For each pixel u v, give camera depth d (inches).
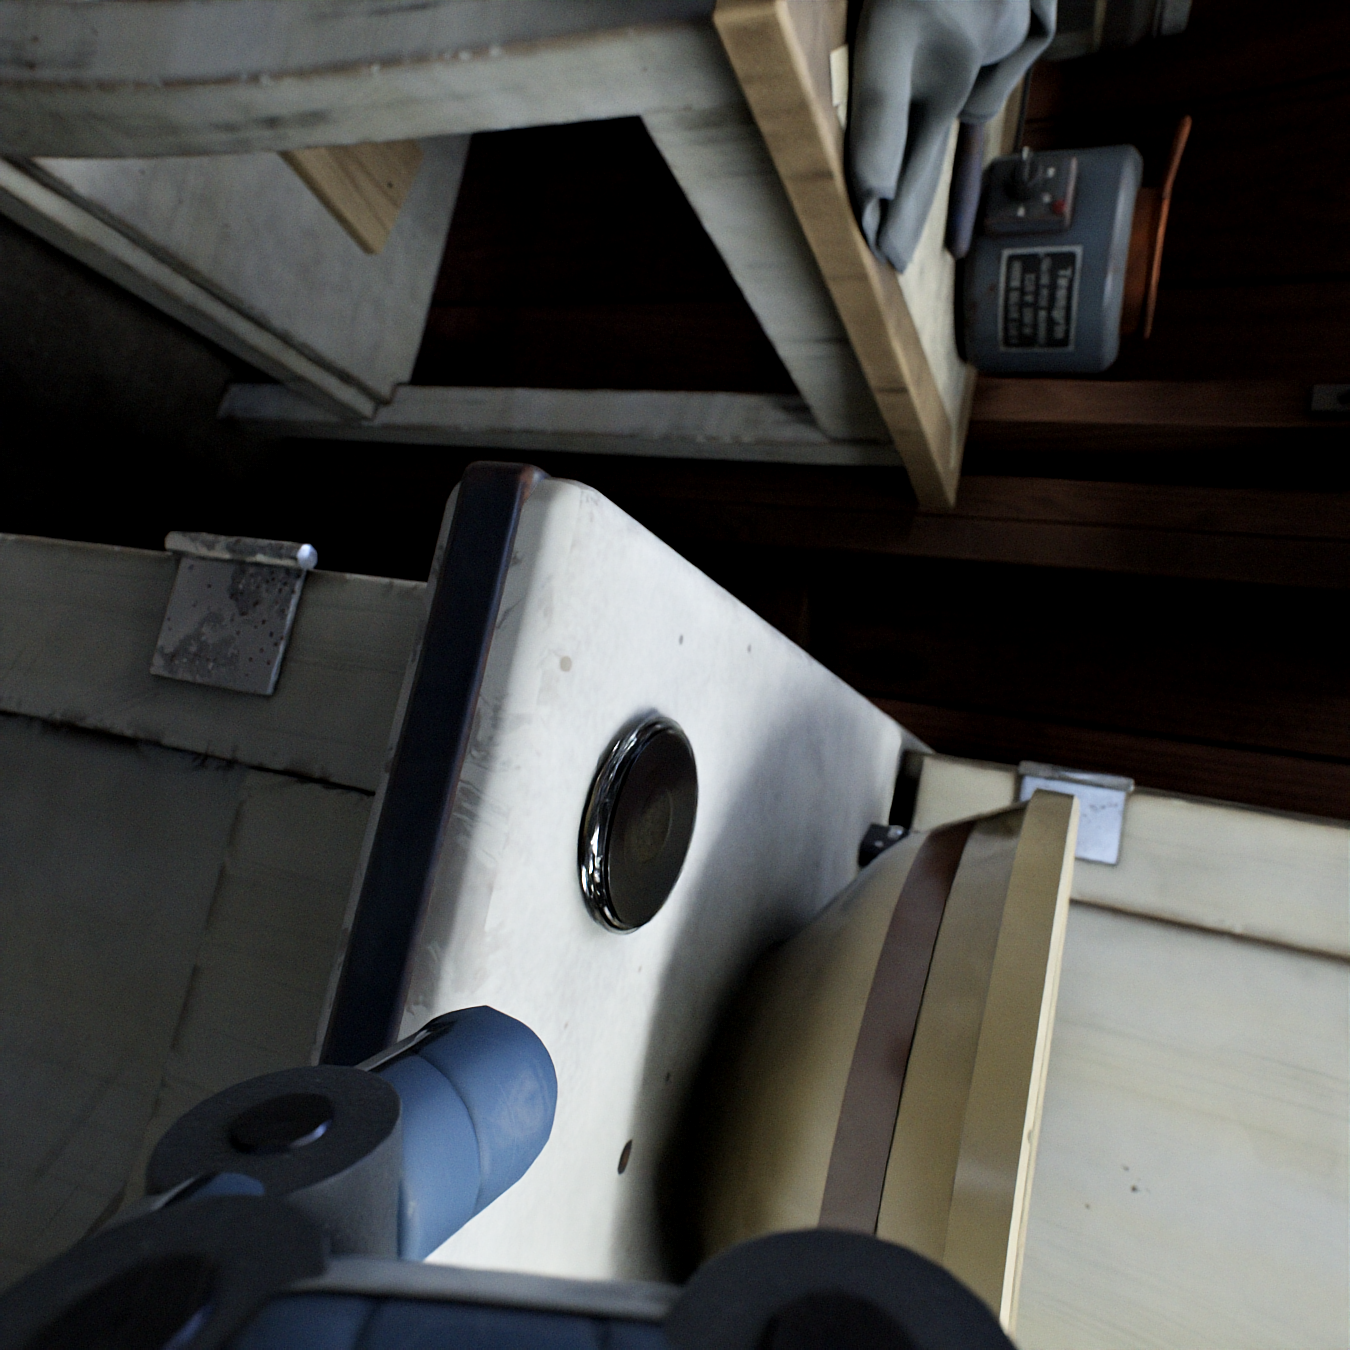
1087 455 33.20
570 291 44.03
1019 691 33.20
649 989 8.58
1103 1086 15.92
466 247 46.93
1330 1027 15.00
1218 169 34.36
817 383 26.30
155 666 9.84
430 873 6.31
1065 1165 15.90
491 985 6.25
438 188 37.98
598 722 7.06
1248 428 29.11
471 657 6.53
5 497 33.59
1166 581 29.48
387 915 6.35
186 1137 2.99
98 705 10.13
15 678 10.68
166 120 20.08
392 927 6.31
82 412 35.51
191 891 9.52
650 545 7.55
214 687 9.59
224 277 29.86
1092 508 30.07
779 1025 9.59
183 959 9.37
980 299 25.29
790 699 11.40
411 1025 6.15
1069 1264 15.61
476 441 36.50
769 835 11.30
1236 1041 15.38
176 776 9.90
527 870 6.42
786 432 30.54
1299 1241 14.68
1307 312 32.39
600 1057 7.83
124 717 9.96
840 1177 7.85
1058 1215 15.79
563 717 6.59
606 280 43.40
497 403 35.10
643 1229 9.18
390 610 8.98
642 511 36.07
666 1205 9.67
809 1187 8.03
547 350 43.94
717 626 8.97
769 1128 8.78
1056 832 9.37
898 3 14.64
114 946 9.73
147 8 19.50
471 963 6.16
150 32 19.38
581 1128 7.68
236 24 18.57
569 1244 7.75
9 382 33.36
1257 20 35.11
